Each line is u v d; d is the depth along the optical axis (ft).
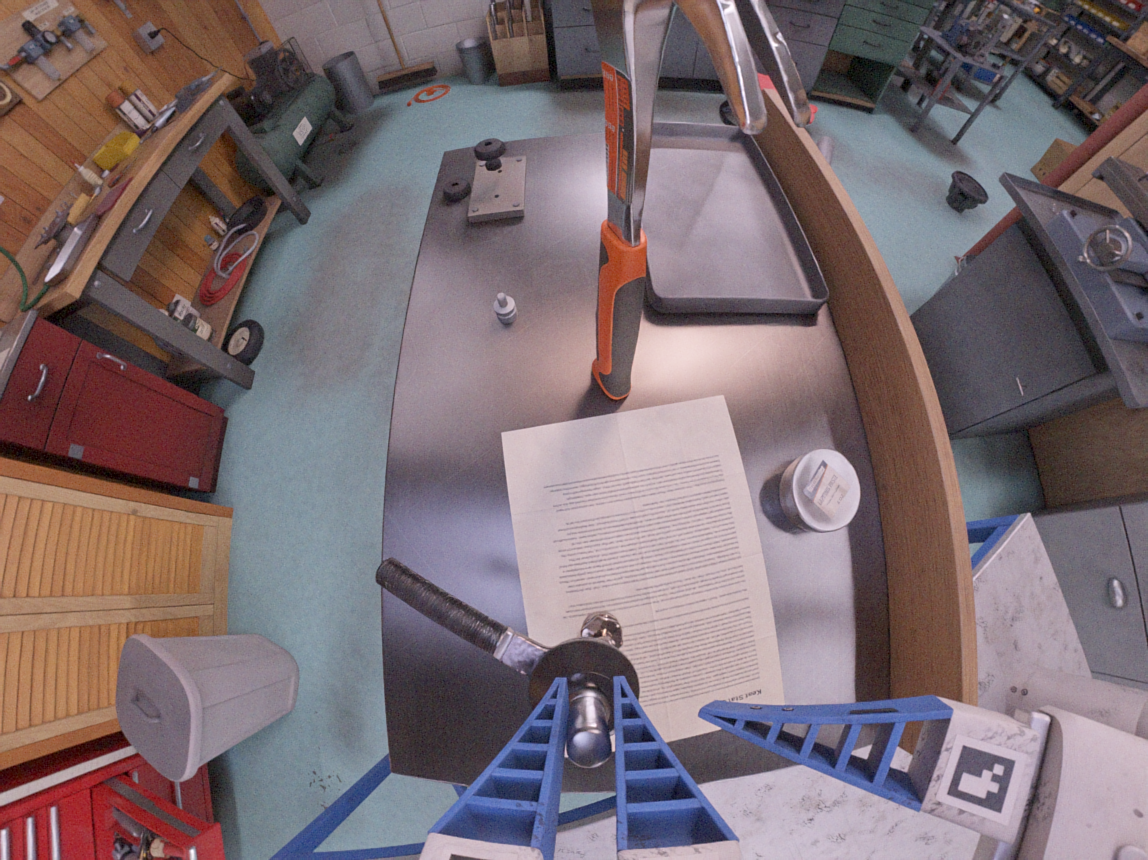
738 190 1.397
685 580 0.981
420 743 0.880
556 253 1.351
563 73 5.779
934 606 0.692
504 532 1.065
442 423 1.181
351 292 4.953
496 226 1.423
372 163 6.019
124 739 2.068
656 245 1.319
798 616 0.912
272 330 4.929
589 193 1.446
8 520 1.418
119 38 2.299
